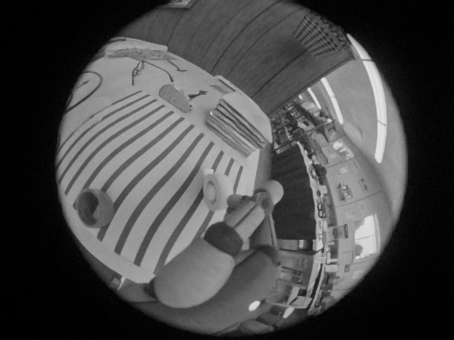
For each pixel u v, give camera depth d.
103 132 0.062
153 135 0.123
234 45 0.249
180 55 0.307
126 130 0.093
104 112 0.061
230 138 0.213
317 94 2.627
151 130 0.123
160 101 0.151
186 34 0.189
